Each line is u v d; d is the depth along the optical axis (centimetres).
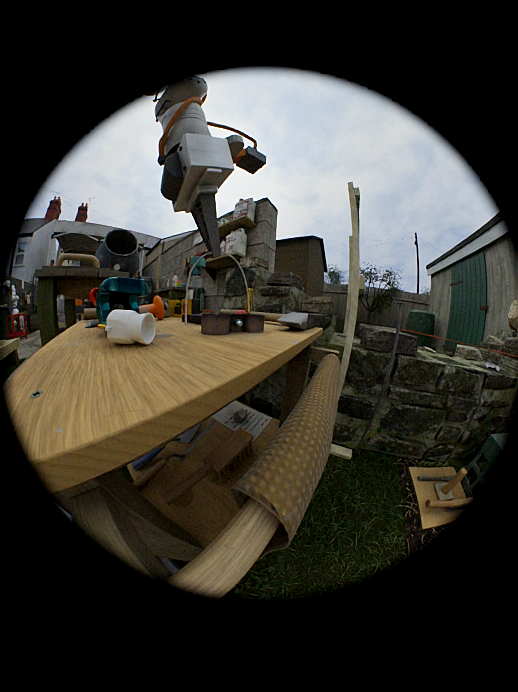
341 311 440.0
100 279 35.0
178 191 11.9
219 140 7.9
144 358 8.9
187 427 5.5
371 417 40.8
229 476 27.0
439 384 28.4
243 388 9.2
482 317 53.9
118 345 10.6
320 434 8.3
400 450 34.1
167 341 14.2
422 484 18.5
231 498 21.5
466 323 81.3
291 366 42.8
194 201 13.3
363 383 44.4
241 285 70.5
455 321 103.4
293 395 43.5
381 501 20.7
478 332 60.4
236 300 74.2
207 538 11.2
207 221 14.6
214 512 17.4
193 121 5.7
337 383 18.8
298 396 42.6
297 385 42.4
